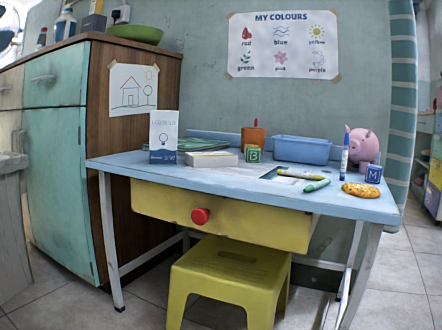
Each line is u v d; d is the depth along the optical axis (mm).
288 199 426
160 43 1011
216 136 955
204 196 511
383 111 726
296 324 727
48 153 731
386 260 1077
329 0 724
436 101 1571
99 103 683
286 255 665
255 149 675
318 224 870
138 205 587
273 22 816
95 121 682
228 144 903
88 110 653
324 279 887
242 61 887
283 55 826
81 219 700
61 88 660
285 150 719
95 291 808
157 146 601
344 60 749
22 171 724
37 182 795
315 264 845
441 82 1357
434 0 2052
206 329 704
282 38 816
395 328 642
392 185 912
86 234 703
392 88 873
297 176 549
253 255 665
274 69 847
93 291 806
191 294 868
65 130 672
